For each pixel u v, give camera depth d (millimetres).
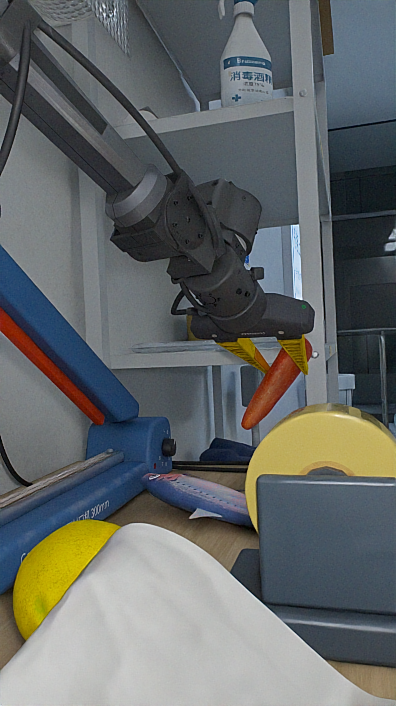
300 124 821
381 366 4282
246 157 1118
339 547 300
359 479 298
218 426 1761
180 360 913
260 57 935
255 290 535
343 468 315
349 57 4506
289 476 310
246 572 360
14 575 391
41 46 352
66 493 523
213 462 797
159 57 1442
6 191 759
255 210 524
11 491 699
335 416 316
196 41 1440
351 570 298
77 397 573
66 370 544
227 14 1329
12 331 467
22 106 373
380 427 322
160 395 1336
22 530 419
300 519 306
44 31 347
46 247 855
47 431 835
